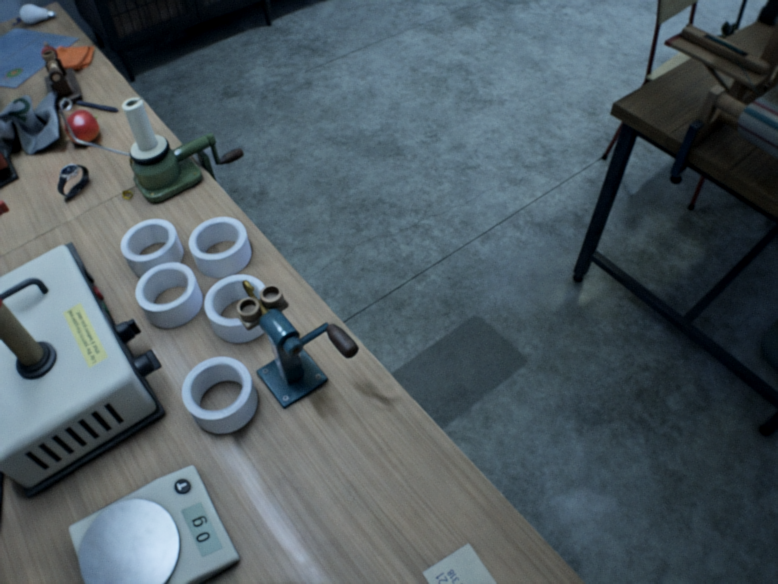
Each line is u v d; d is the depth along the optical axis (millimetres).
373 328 1961
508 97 2783
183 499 730
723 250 2121
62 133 1298
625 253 2128
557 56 3025
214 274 989
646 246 2146
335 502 748
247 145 2615
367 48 3124
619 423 1704
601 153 2498
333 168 2486
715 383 1769
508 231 2218
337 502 748
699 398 1739
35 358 735
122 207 1122
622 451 1648
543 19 3301
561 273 2079
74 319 803
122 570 661
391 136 2612
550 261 2116
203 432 817
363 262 2146
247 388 804
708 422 1686
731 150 1357
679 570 1425
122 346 793
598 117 2667
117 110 1330
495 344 1903
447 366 1858
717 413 1703
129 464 787
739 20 2298
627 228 2208
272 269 1004
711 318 1927
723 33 1944
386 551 706
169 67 3106
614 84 2846
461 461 777
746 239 2153
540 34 3183
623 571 1436
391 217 2286
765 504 1516
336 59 3061
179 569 669
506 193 2351
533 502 1570
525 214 2272
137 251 1032
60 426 711
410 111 2729
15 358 764
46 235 1084
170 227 1010
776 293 1982
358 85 2889
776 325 1749
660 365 1822
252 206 2358
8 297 797
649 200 2303
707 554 1445
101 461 791
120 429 793
